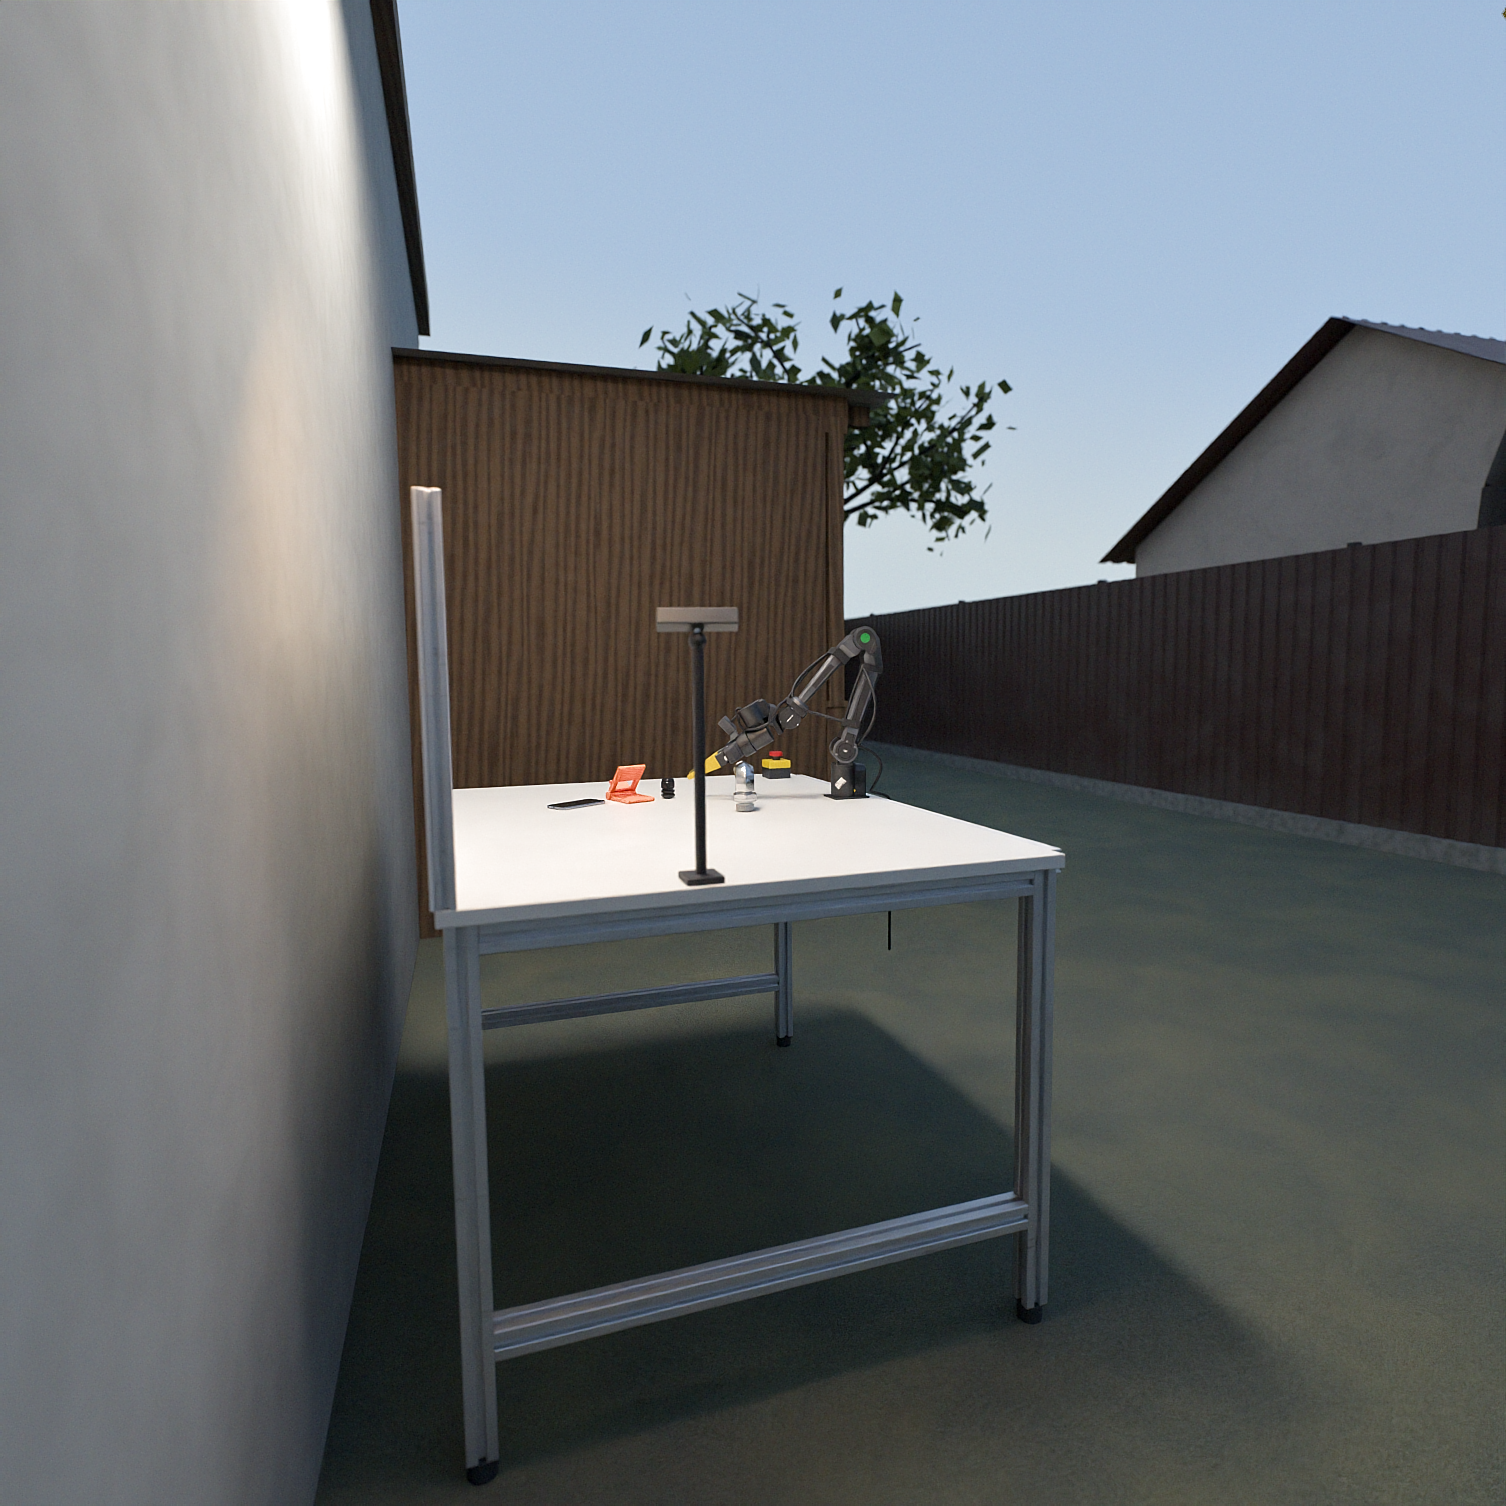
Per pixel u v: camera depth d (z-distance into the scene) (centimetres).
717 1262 146.6
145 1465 67.9
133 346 74.6
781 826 186.7
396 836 306.4
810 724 453.9
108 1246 62.9
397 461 382.7
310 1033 139.7
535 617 408.6
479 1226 129.5
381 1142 228.1
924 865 148.5
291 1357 118.0
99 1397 60.5
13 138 55.4
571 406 405.7
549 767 416.1
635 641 423.4
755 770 447.0
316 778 154.0
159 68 84.3
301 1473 121.3
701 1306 142.0
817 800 223.0
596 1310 136.4
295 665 139.2
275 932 118.4
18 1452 50.1
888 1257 152.6
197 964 85.2
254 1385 99.4
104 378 68.2
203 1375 82.2
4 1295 49.3
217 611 96.7
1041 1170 162.1
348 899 186.5
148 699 74.9
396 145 425.4
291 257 149.5
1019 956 161.0
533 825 191.2
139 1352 67.6
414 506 117.9
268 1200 109.0
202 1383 81.9
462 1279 129.3
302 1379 124.2
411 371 384.5
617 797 224.4
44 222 59.2
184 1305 77.9
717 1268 145.6
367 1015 210.1
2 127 54.1
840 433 445.8
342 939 176.2
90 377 65.6
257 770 111.9
